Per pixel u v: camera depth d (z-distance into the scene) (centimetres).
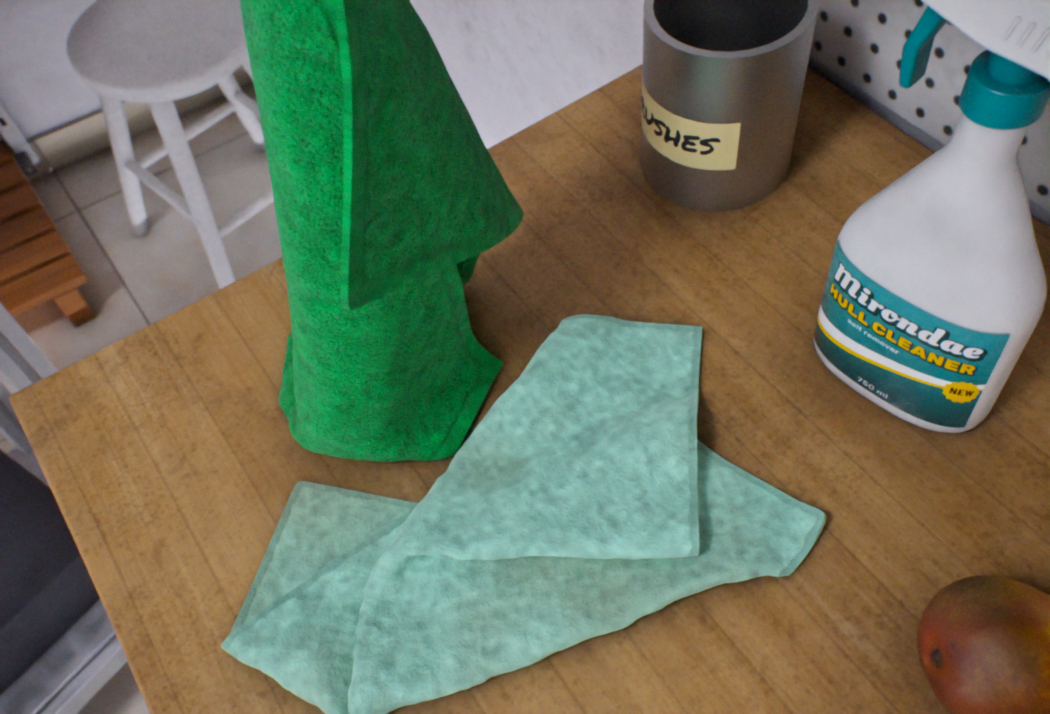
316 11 41.0
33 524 137.6
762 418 61.5
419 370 58.4
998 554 55.4
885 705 51.4
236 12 167.3
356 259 45.5
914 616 53.8
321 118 44.6
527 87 128.9
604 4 103.0
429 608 54.9
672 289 68.0
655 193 73.3
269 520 60.6
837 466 59.2
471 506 57.5
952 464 58.6
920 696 51.5
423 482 61.0
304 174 46.5
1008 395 60.9
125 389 67.3
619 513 56.3
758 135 66.6
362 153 43.1
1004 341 52.0
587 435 60.6
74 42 165.7
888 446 59.6
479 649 53.1
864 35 74.2
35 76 202.9
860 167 72.8
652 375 63.6
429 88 47.0
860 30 74.2
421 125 46.7
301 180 46.8
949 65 69.2
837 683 52.2
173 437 64.7
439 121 48.2
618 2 100.6
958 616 47.6
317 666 53.1
